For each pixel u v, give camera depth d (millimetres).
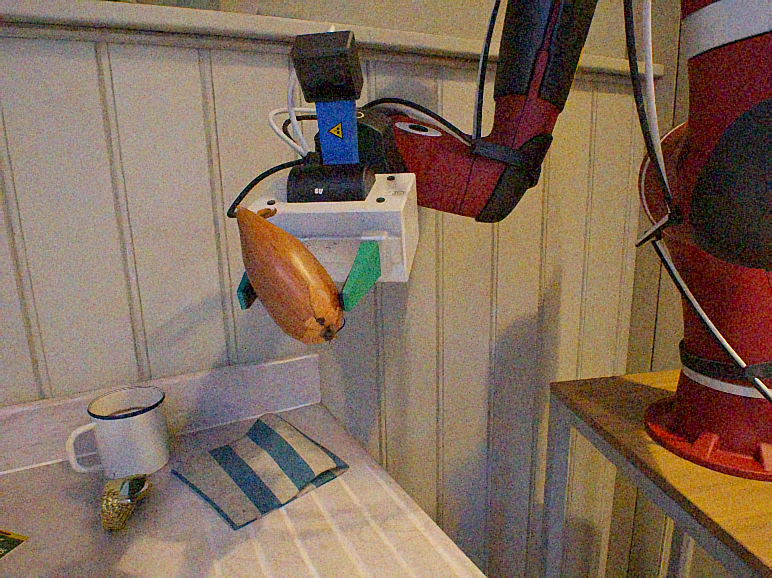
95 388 626
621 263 1038
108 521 468
